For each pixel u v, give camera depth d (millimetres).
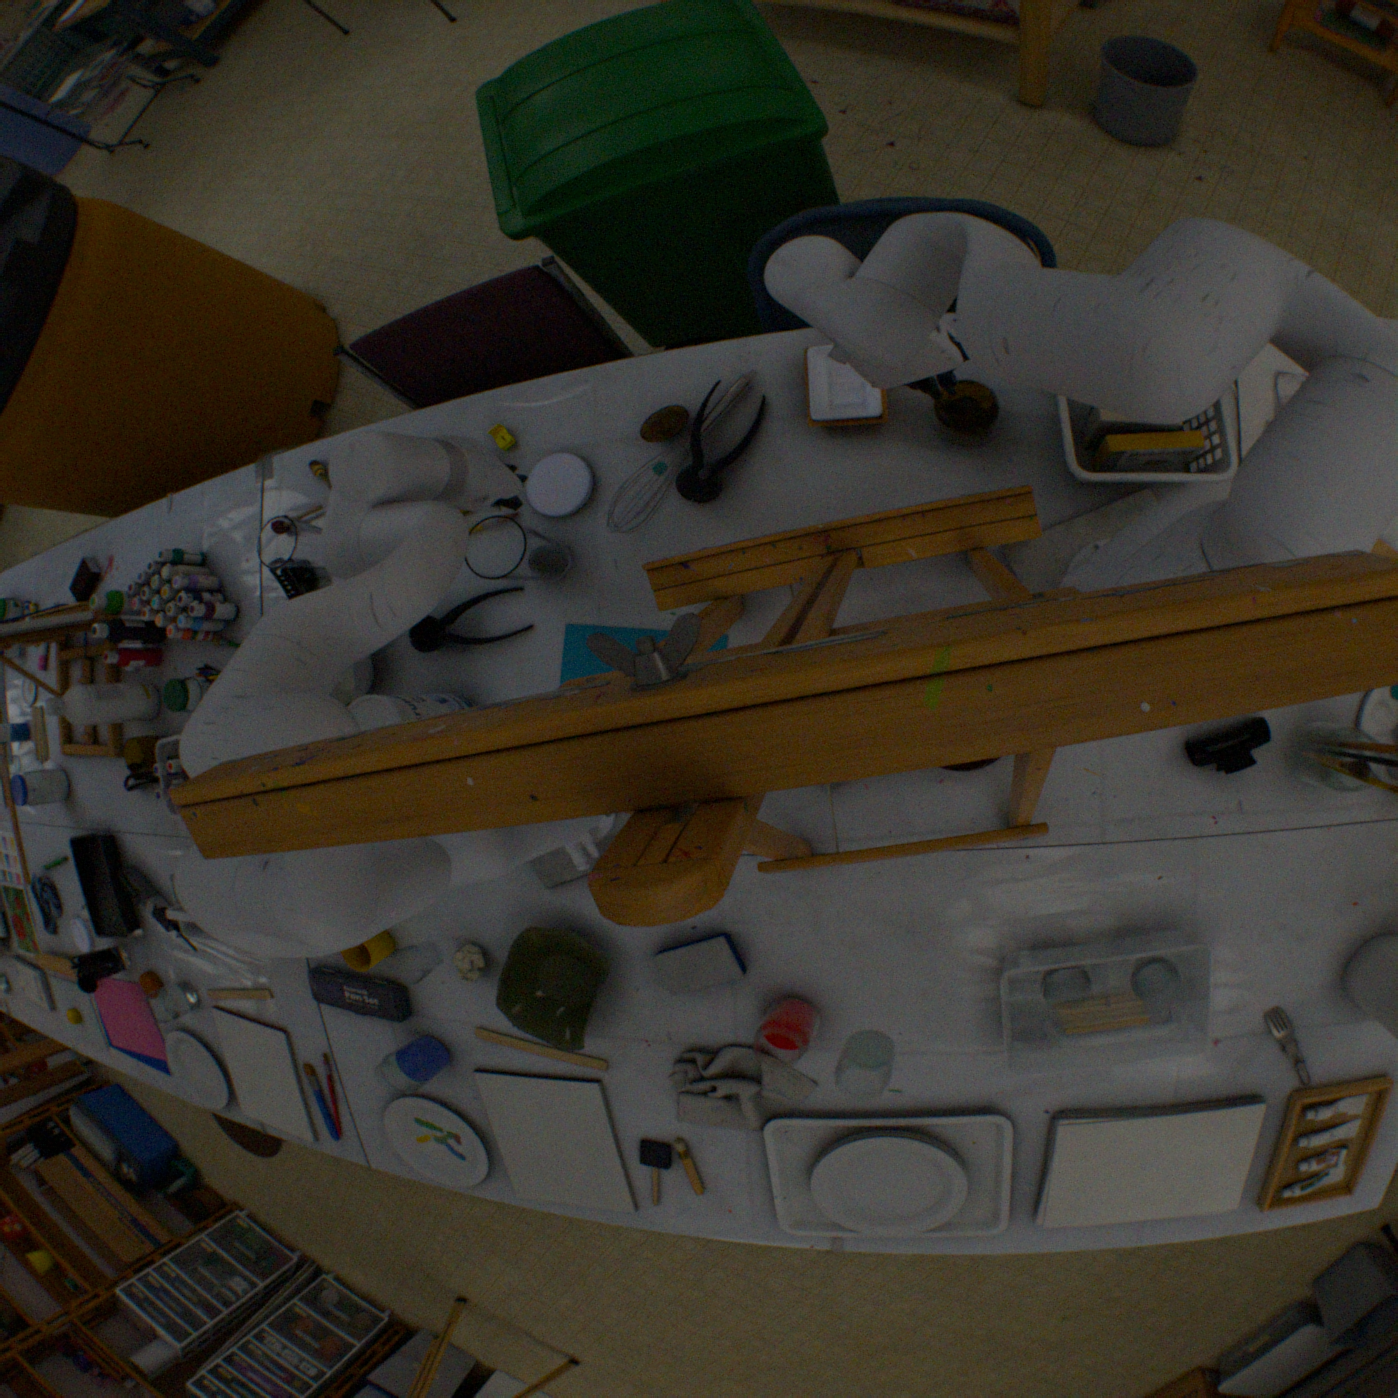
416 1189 2167
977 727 207
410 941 1171
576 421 1033
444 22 1862
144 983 1382
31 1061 2302
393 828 262
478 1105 1168
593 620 1044
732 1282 1878
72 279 1090
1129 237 1414
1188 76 1109
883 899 967
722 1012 1036
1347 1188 782
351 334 1986
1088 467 858
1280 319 293
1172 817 864
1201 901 858
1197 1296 1501
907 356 526
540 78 916
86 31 1692
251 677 496
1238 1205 843
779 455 963
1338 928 804
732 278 1305
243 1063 1325
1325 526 284
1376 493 274
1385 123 1111
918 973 961
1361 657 175
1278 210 1287
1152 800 870
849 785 969
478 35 1826
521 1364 2172
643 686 233
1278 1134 828
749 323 1510
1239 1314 1459
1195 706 192
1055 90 1396
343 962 1218
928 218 454
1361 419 270
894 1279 1743
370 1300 2359
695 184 980
